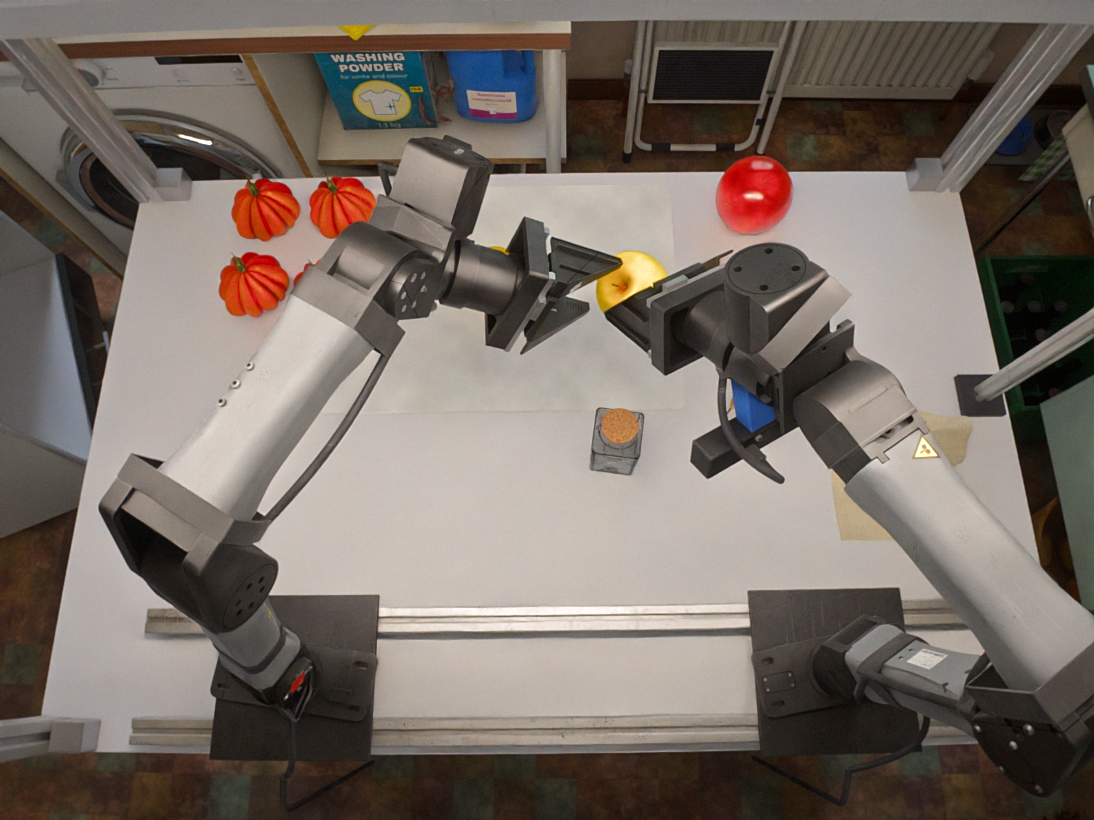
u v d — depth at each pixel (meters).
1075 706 0.409
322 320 0.499
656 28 1.785
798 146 2.104
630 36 1.946
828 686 0.796
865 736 0.824
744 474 0.961
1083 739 0.403
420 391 0.999
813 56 1.859
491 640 0.896
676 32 1.790
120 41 1.098
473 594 0.914
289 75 1.320
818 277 0.496
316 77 1.468
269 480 0.501
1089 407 1.243
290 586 0.918
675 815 1.553
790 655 0.844
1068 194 2.050
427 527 0.941
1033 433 1.754
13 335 1.664
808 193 1.100
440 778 1.579
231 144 1.411
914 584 0.914
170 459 0.470
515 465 0.967
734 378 0.591
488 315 0.677
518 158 1.475
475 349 1.018
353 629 0.866
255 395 0.484
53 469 1.472
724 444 0.618
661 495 0.953
